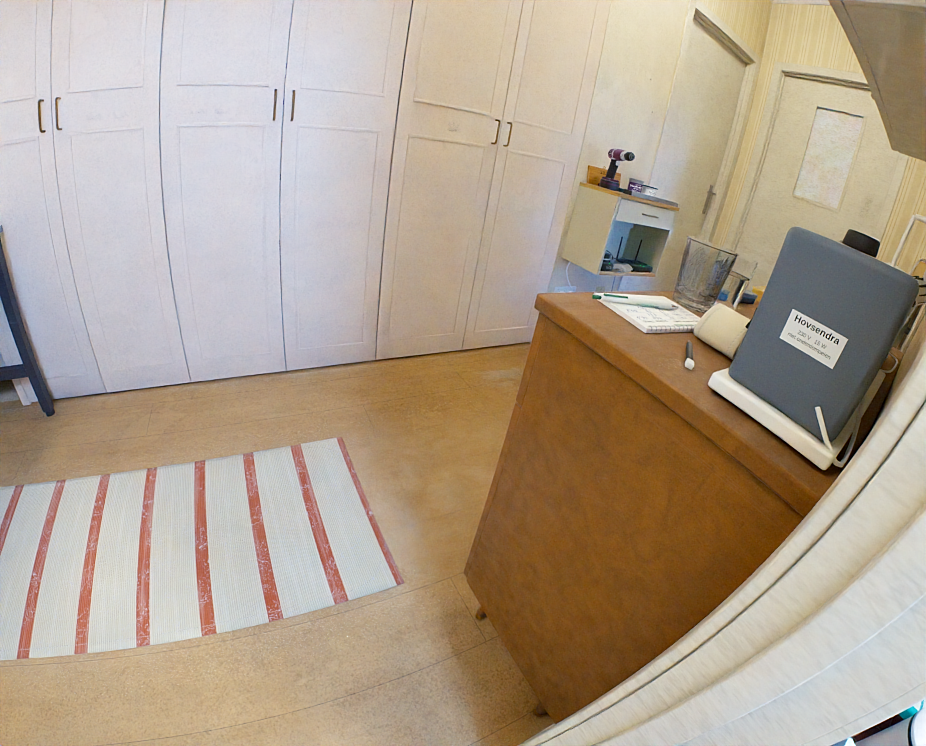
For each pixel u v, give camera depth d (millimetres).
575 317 435
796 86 1800
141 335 1225
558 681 522
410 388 1655
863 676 114
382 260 1561
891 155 1409
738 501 283
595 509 441
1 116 648
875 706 103
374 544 987
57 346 1066
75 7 619
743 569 275
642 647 375
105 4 663
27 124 710
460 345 1970
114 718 450
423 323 1803
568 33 1360
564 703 510
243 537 916
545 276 1998
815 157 1844
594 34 1405
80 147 840
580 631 473
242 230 1242
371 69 1155
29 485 813
